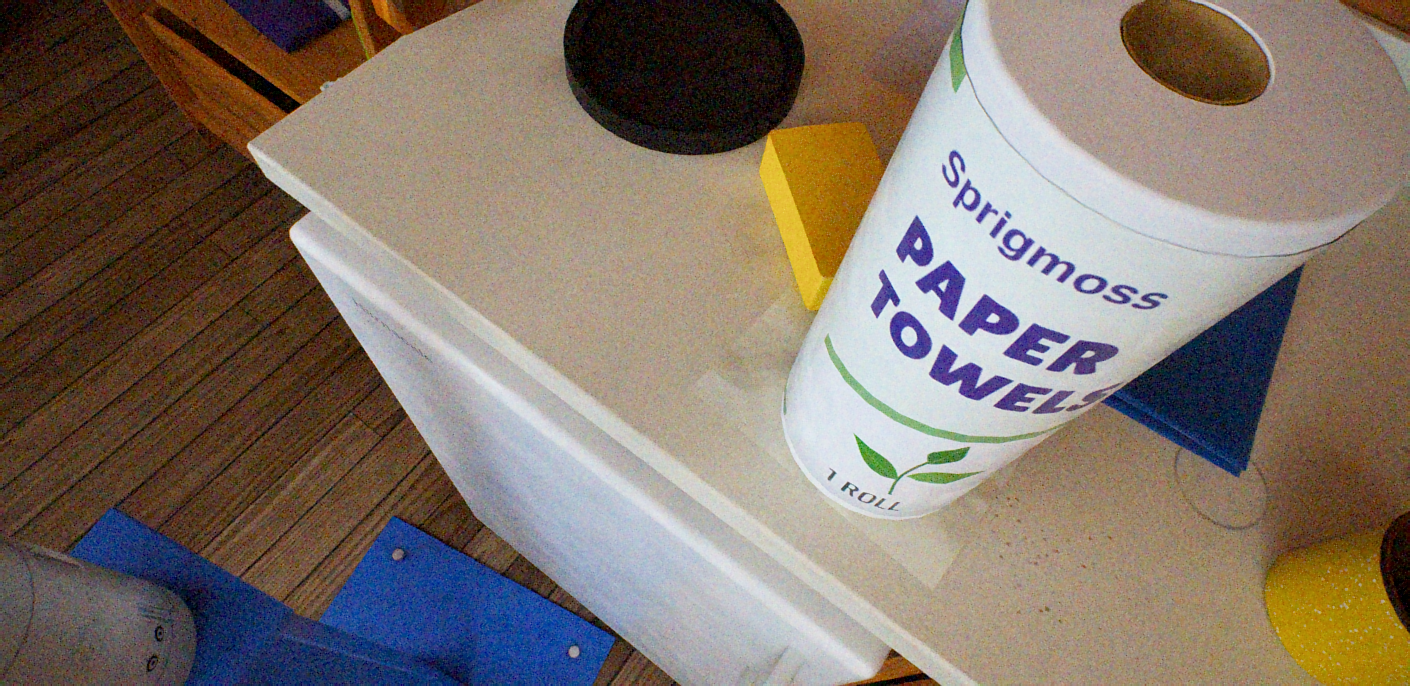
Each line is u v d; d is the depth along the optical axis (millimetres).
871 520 426
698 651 783
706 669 847
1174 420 465
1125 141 186
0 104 1591
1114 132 187
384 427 1350
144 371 1356
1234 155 188
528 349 455
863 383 323
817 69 588
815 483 427
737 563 464
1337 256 551
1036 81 193
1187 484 456
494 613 1215
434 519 1285
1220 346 497
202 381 1357
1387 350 516
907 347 282
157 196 1524
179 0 1098
